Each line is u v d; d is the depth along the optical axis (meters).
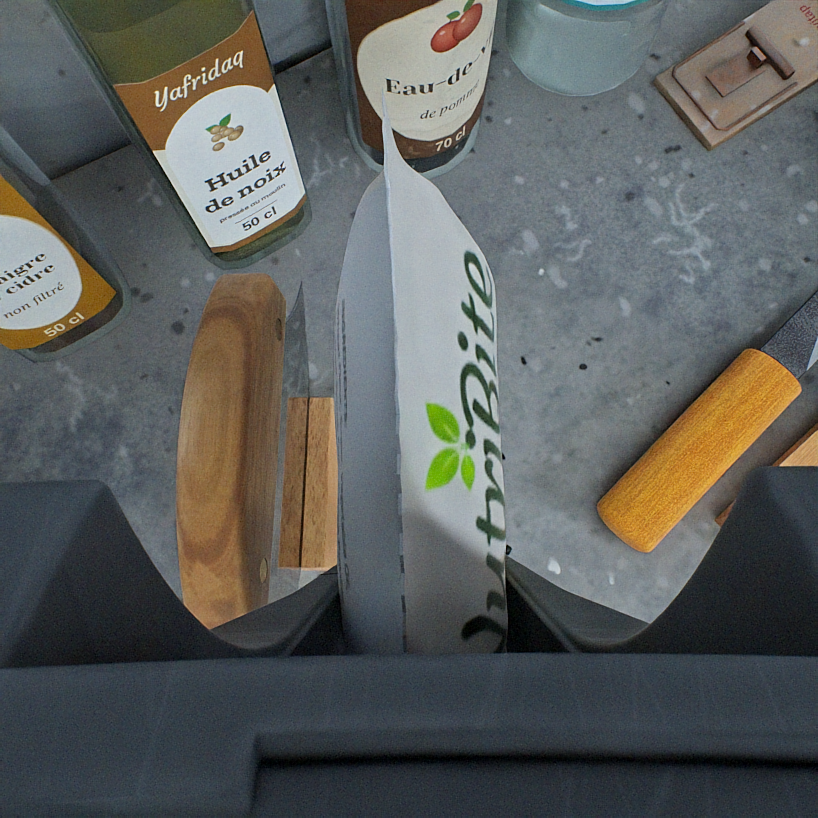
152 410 0.383
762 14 0.422
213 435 0.243
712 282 0.394
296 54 0.432
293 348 0.335
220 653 0.062
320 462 0.352
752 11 0.430
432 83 0.335
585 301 0.393
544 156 0.413
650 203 0.405
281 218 0.375
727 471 0.371
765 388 0.359
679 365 0.384
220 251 0.375
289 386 0.328
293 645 0.086
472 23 0.315
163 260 0.402
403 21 0.300
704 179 0.407
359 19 0.307
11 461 0.378
